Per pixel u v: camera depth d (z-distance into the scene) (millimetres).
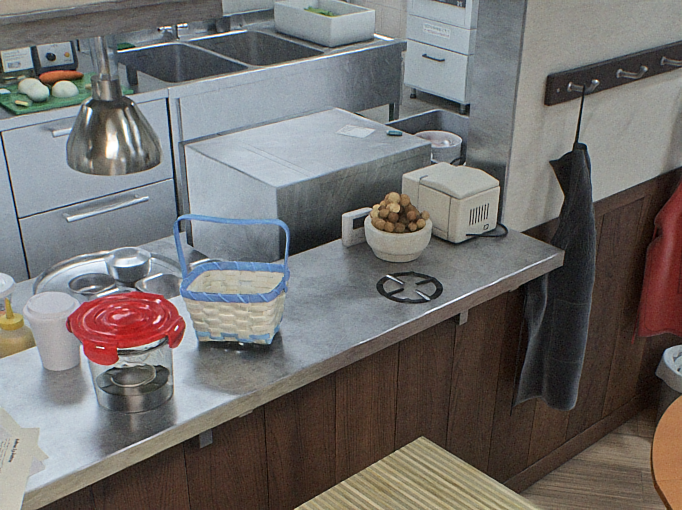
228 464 1974
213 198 2257
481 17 2104
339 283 1991
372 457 2335
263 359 1725
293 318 1857
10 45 1338
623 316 2987
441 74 6210
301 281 1992
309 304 1908
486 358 2516
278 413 2018
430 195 2170
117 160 1492
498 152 2213
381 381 2229
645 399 3378
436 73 6238
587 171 2301
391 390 2273
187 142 2283
